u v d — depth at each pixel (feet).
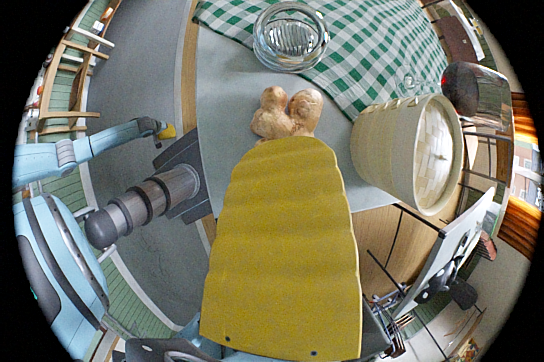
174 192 1.666
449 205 4.154
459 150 0.339
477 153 2.645
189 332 0.554
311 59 0.503
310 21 0.503
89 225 0.502
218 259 0.272
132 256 3.688
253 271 0.244
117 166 2.782
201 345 0.346
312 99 0.551
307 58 0.495
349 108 0.676
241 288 0.226
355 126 0.673
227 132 0.682
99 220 0.596
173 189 1.650
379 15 0.435
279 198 0.325
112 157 2.680
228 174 0.741
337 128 0.710
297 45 0.499
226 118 0.662
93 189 2.823
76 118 1.281
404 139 0.353
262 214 0.309
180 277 3.975
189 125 2.773
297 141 0.422
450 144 0.336
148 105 2.478
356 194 0.822
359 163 0.687
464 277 2.894
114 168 2.781
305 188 0.318
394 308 5.144
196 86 0.598
